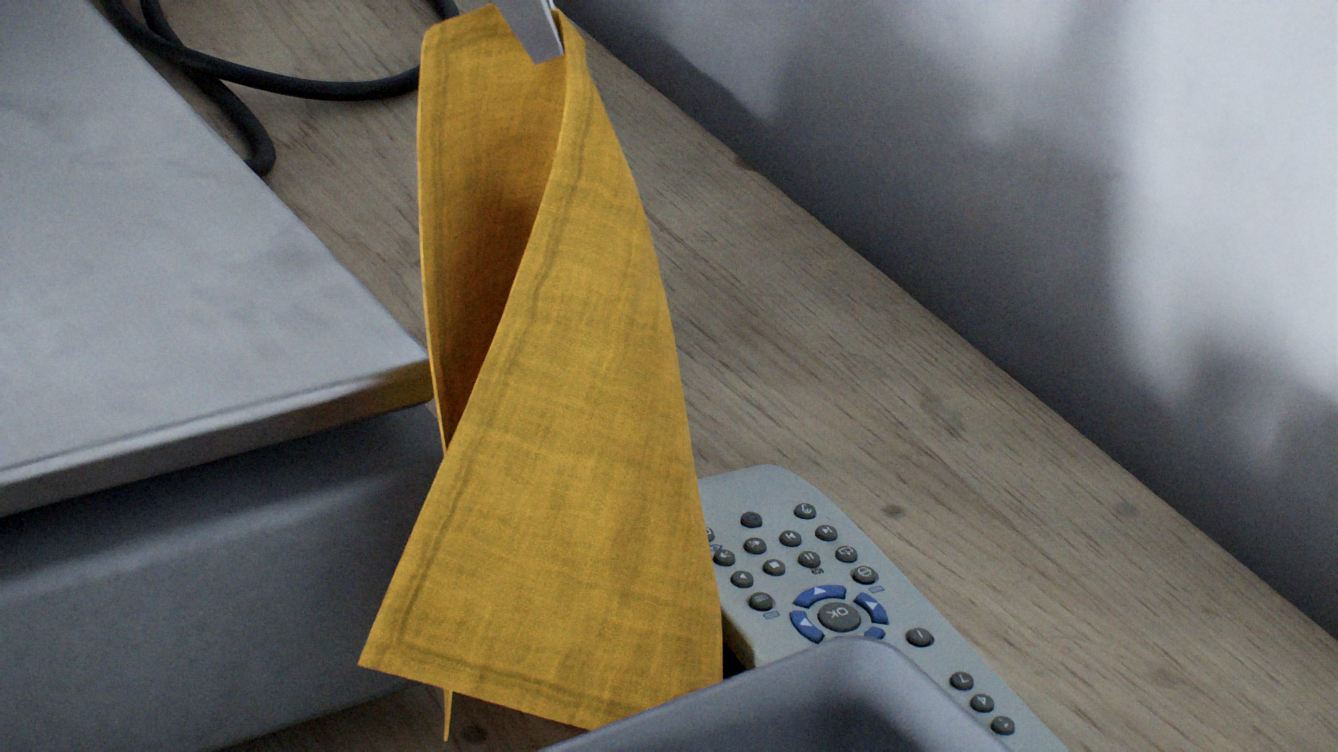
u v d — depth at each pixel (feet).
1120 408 3.046
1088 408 3.092
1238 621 2.700
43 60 2.656
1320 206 2.731
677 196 3.290
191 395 2.210
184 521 2.205
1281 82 2.740
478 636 2.264
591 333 2.239
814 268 3.182
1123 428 3.049
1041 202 3.087
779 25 3.438
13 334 2.257
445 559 2.234
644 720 2.113
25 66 2.642
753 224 3.253
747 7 3.489
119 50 2.689
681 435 2.365
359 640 2.347
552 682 2.303
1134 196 2.956
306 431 2.246
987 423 2.948
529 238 2.307
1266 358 2.838
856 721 2.261
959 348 3.069
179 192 2.474
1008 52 3.081
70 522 2.188
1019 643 2.635
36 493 2.123
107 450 2.145
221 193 2.480
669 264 3.156
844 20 3.324
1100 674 2.608
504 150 2.217
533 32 2.131
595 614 2.314
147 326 2.287
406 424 2.350
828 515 2.634
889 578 2.560
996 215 3.158
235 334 2.291
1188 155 2.873
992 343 3.213
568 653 2.306
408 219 3.180
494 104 2.182
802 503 2.638
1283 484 2.856
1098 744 2.522
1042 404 2.992
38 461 2.118
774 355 3.017
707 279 3.137
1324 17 2.675
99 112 2.582
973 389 3.001
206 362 2.252
